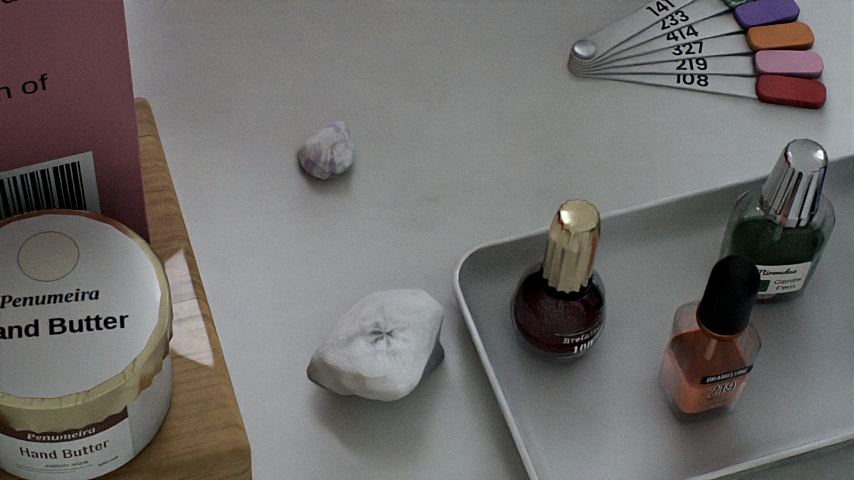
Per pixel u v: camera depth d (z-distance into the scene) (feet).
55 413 1.650
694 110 2.497
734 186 2.350
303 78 2.491
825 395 2.226
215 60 2.501
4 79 1.664
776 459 2.115
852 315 2.299
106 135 1.777
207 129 2.429
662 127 2.476
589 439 2.171
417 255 2.327
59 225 1.760
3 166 1.760
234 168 2.393
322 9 2.568
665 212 2.338
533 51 2.544
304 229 2.341
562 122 2.471
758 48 2.550
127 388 1.678
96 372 1.666
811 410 2.212
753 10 2.590
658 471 2.151
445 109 2.473
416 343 2.149
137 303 1.712
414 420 2.184
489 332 2.251
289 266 2.306
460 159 2.423
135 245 1.751
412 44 2.539
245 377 2.206
